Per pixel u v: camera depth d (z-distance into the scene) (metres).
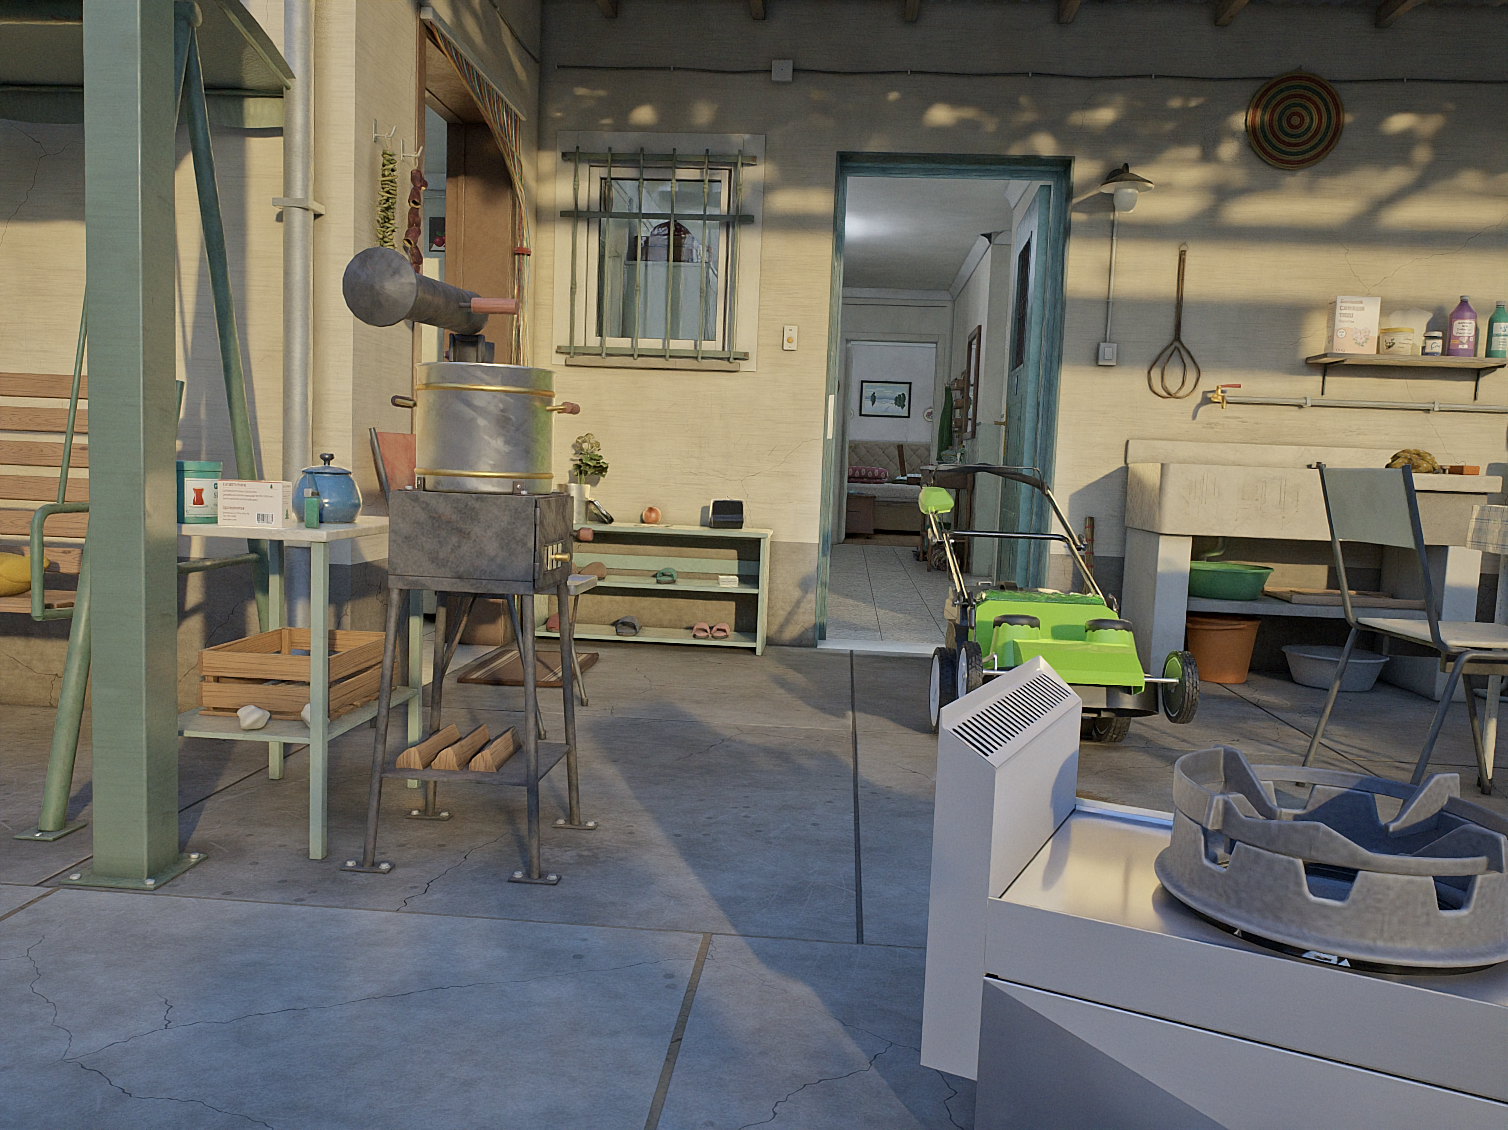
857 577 8.123
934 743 3.249
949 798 1.215
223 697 2.250
